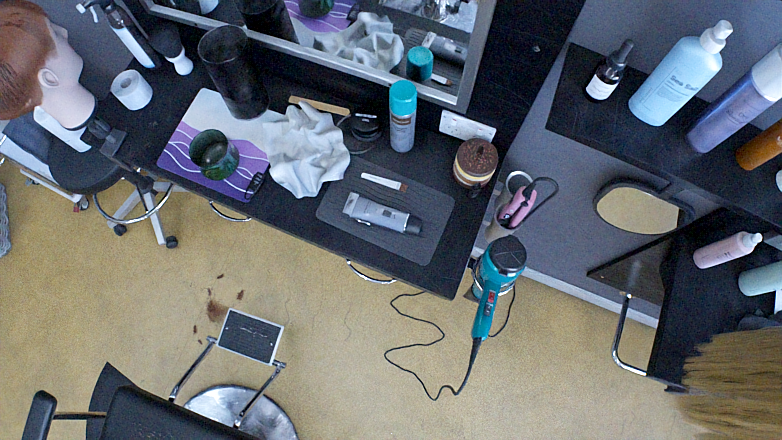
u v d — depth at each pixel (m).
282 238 1.743
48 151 1.385
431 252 0.857
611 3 0.486
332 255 1.723
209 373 1.576
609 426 1.523
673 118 0.539
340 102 0.962
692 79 0.432
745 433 0.544
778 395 0.481
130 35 0.866
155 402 1.047
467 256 0.857
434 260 0.854
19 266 1.688
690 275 0.846
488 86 0.721
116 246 1.724
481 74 0.699
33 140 1.306
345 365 1.595
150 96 0.963
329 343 1.620
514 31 0.581
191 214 1.771
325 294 1.676
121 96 0.900
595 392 1.564
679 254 0.861
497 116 0.791
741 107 0.421
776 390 0.486
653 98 0.492
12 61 0.552
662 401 1.547
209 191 0.895
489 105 0.770
